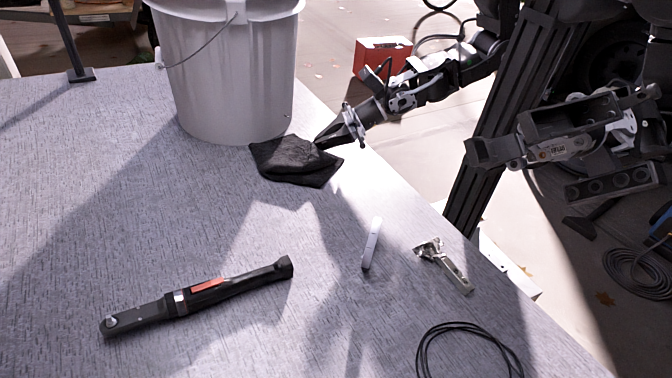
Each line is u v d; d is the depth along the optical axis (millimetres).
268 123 851
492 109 708
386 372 511
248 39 703
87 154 781
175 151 817
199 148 833
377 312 576
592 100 333
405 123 2431
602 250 1758
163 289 571
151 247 625
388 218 728
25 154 763
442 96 794
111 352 497
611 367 1340
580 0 512
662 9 456
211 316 546
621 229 1878
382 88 756
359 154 874
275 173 783
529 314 601
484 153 358
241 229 672
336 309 573
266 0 677
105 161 771
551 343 567
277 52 758
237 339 525
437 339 554
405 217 735
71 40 941
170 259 611
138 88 995
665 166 2343
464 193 826
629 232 1867
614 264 1689
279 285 595
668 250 1733
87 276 575
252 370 496
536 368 536
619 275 1641
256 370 497
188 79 756
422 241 693
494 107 703
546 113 326
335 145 817
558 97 2932
